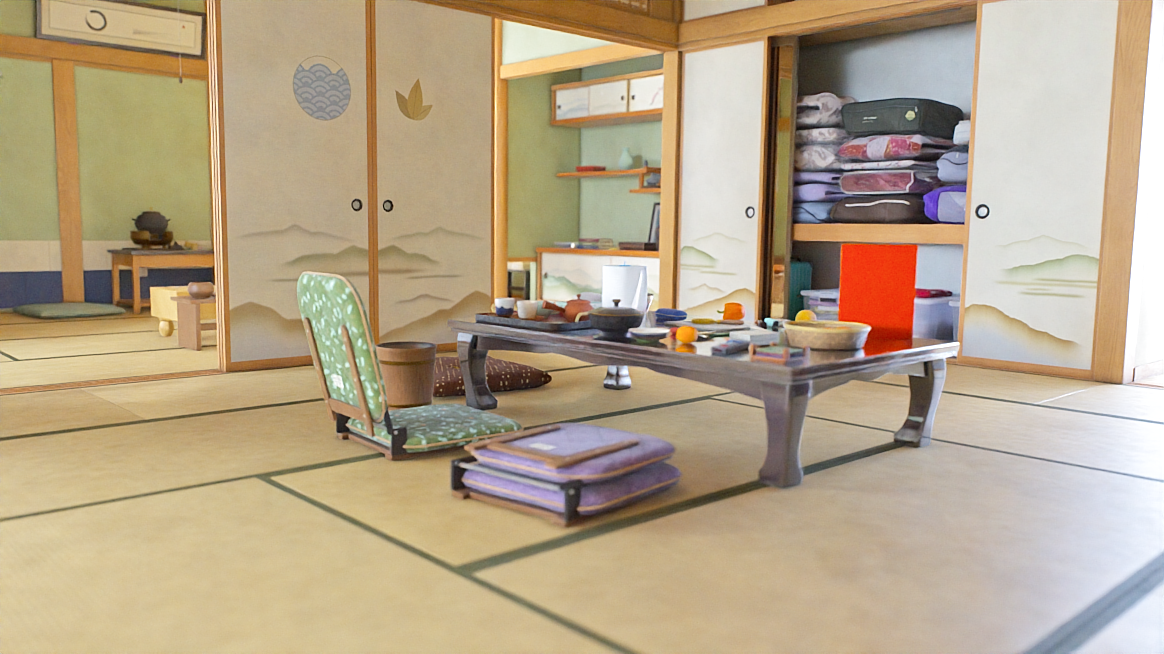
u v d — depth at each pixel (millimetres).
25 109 6988
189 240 7890
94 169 7345
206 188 7947
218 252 4340
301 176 4540
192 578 1835
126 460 2735
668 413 3540
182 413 3419
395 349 3314
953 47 5819
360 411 2774
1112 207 4350
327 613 1679
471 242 5262
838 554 2021
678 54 6248
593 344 2957
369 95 4747
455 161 5140
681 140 6313
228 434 3089
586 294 3814
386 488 2481
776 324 3421
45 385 3959
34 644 1541
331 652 1526
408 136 4924
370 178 4794
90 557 1943
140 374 4280
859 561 1980
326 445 2954
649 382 4247
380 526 2167
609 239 7780
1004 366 4814
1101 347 4425
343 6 4609
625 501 2293
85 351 5010
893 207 5402
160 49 7566
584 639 1587
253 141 4364
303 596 1754
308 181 4567
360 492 2441
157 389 3902
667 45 6160
